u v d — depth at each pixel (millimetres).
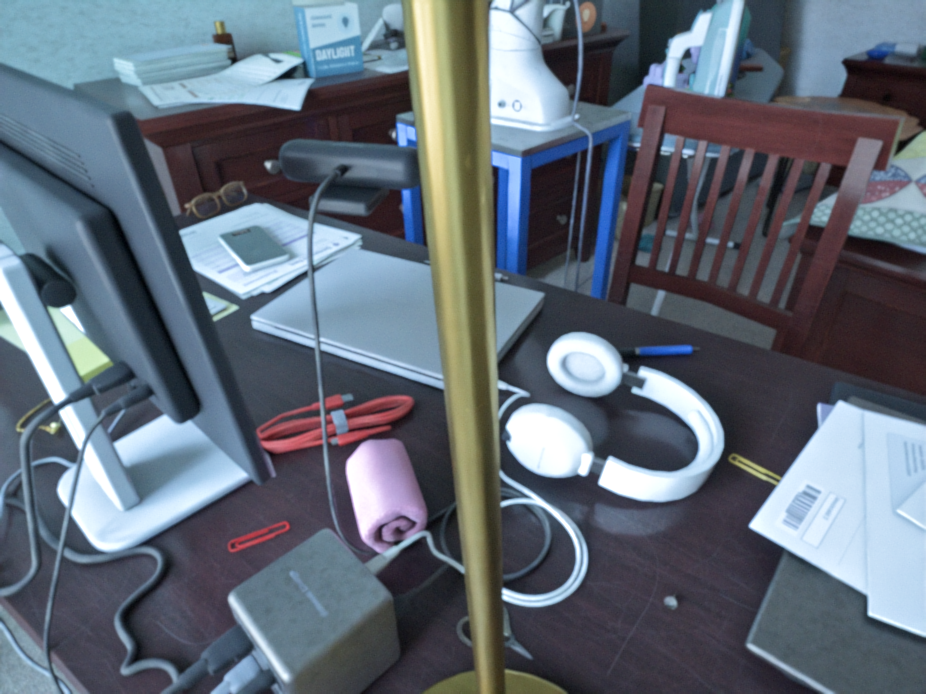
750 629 451
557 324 797
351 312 790
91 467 547
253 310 838
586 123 1301
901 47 2737
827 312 1559
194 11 1597
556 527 530
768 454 598
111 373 446
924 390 1468
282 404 672
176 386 427
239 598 389
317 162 397
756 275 1211
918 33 2954
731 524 530
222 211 1133
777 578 458
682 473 532
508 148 1177
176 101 1280
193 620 464
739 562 498
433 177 84
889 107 2716
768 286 2364
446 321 102
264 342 773
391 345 727
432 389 690
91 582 492
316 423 631
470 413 115
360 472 520
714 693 414
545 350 749
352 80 1446
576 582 482
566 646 443
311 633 369
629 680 422
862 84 2757
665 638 447
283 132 1420
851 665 404
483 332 103
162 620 464
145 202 314
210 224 1072
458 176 83
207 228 1058
